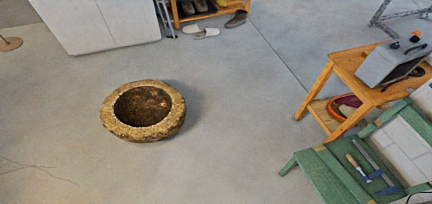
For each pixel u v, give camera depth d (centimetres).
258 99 217.8
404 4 305.1
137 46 254.2
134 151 187.8
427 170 128.4
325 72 151.1
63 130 197.2
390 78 123.3
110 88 222.3
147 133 167.5
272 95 220.6
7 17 278.0
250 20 282.1
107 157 184.7
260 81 229.8
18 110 207.3
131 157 185.0
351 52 141.6
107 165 181.2
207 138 195.1
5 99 213.6
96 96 216.9
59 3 191.2
